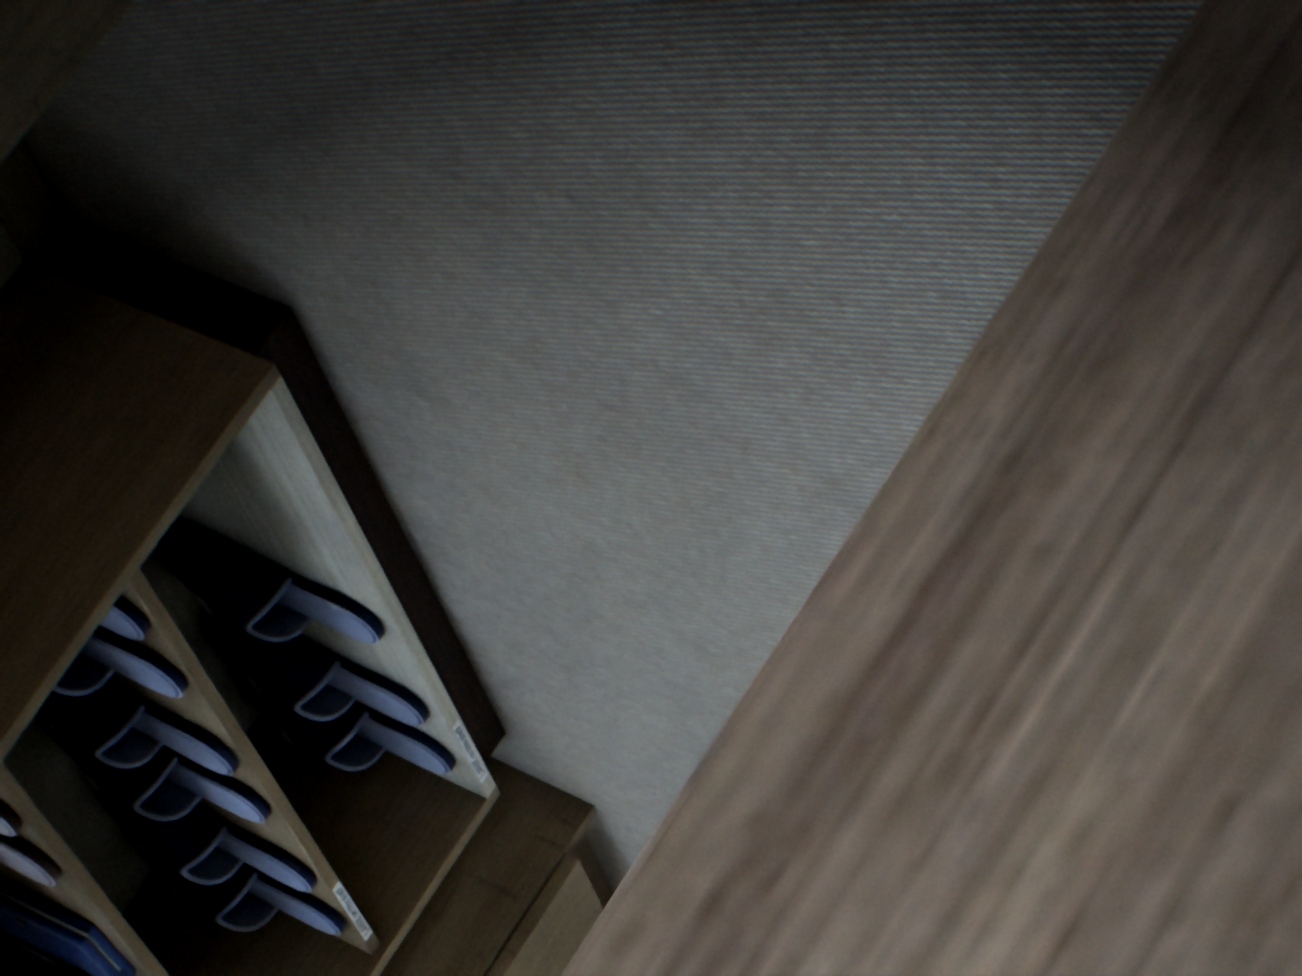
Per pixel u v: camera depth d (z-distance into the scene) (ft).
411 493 10.211
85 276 9.637
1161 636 0.504
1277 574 0.497
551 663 10.856
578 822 11.864
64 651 9.032
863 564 0.558
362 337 9.357
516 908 11.763
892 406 7.996
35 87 7.938
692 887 0.533
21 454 9.352
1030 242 6.987
